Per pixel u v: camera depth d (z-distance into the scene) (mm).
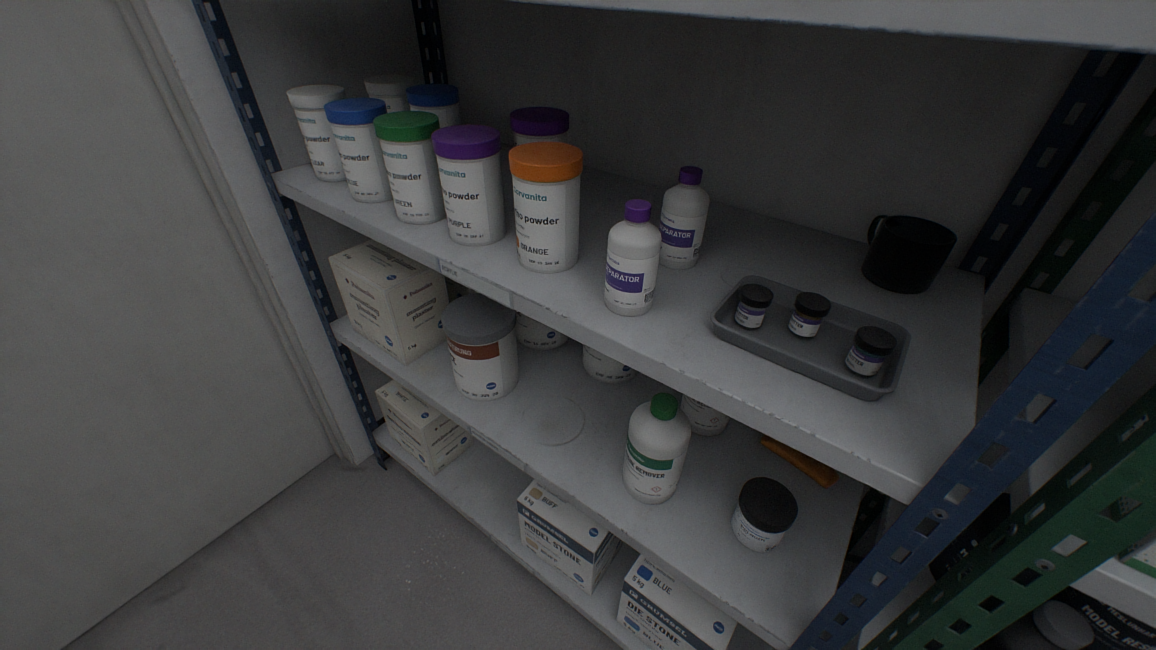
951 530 383
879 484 408
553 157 560
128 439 1001
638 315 559
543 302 579
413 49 1104
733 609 647
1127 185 534
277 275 1035
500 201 675
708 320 557
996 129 592
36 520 925
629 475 752
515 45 963
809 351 512
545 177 546
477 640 1088
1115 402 464
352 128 724
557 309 568
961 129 612
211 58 805
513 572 1211
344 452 1444
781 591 664
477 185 632
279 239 1010
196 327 1025
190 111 819
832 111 688
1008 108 577
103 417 950
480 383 902
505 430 880
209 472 1172
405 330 970
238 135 879
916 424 436
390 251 1008
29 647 998
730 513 756
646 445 681
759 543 689
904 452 410
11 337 801
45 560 962
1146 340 256
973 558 412
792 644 598
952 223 667
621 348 524
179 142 883
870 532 1024
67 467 933
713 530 733
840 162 714
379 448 1433
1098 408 457
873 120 664
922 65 605
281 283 1049
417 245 687
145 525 1096
